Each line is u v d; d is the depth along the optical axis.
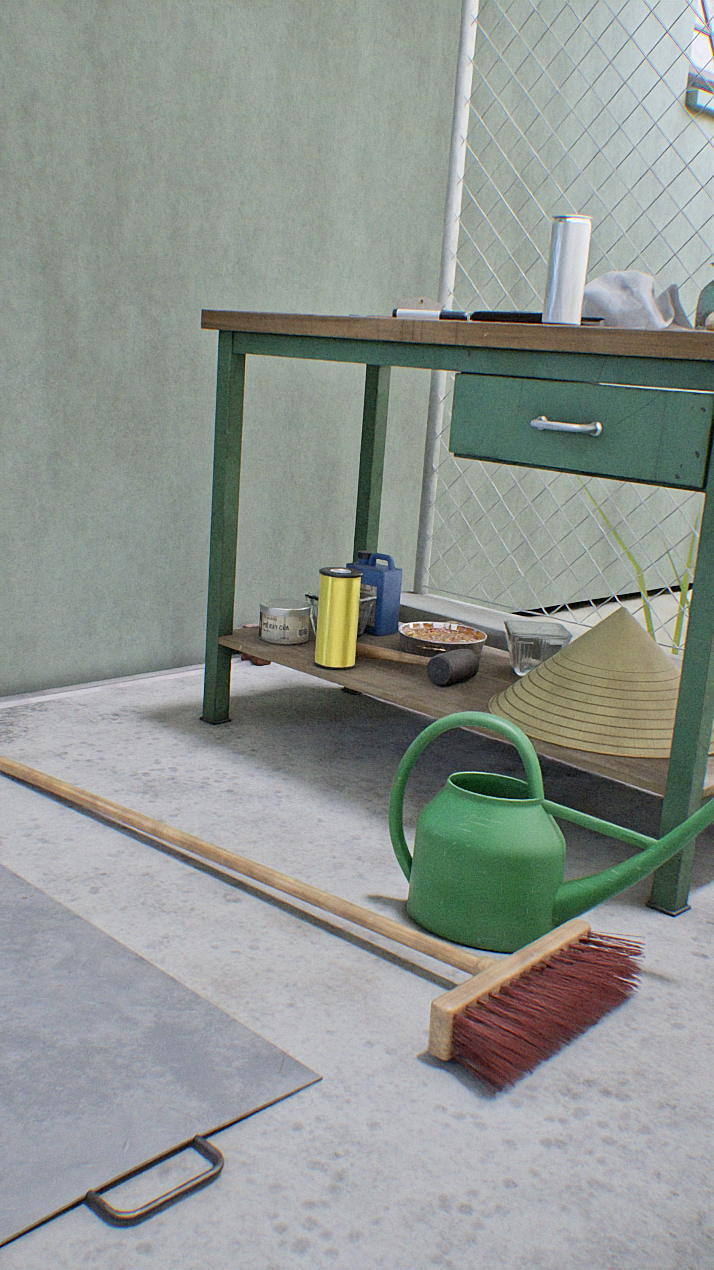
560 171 3.501
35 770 2.068
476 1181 1.163
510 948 1.604
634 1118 1.278
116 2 2.417
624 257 3.813
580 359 1.764
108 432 2.605
